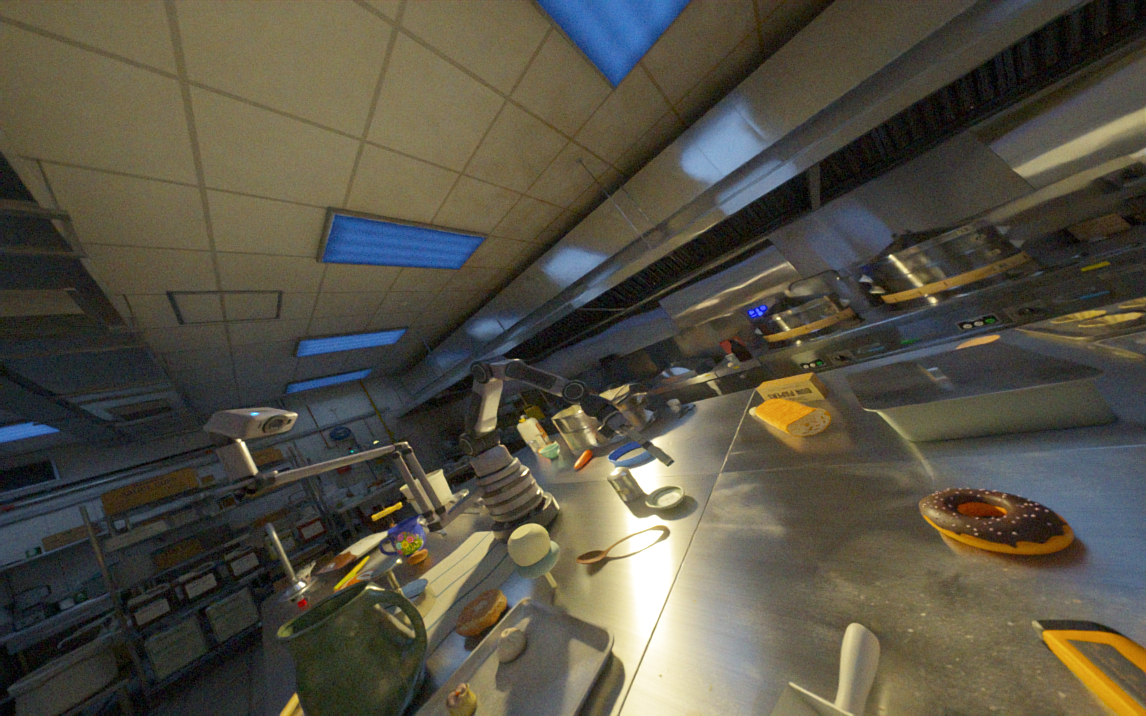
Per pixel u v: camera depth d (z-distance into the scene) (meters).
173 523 3.919
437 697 0.407
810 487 0.547
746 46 1.930
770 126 1.911
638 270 2.284
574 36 1.441
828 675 0.280
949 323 1.509
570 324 3.799
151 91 1.109
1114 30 1.438
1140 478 0.342
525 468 0.910
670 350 3.199
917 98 1.318
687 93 2.119
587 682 0.345
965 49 1.216
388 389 6.534
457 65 1.408
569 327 3.860
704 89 2.145
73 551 3.408
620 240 2.709
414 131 1.630
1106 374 0.532
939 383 0.561
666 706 0.306
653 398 2.568
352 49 1.211
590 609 0.469
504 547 0.784
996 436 0.491
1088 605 0.258
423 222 2.350
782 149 1.978
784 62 1.797
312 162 1.580
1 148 0.933
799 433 0.735
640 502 0.737
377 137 1.585
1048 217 1.677
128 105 1.120
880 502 0.452
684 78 1.984
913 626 0.291
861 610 0.322
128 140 1.215
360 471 5.440
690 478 0.756
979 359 0.592
